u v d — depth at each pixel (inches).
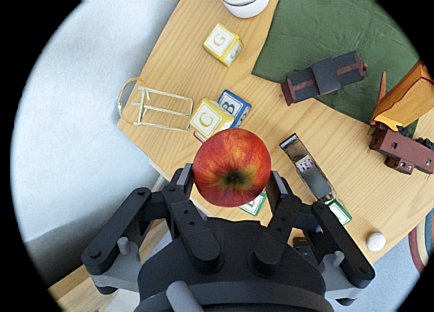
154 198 4.84
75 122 12.79
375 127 9.15
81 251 26.62
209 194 5.70
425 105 6.29
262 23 10.32
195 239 3.25
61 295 13.35
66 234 20.49
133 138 14.59
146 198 4.51
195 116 9.30
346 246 3.76
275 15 9.95
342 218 9.67
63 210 17.56
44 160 12.29
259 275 3.08
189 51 11.92
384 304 30.67
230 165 5.24
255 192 5.83
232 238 3.78
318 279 3.12
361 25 8.80
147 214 4.78
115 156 19.62
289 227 3.87
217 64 11.57
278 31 10.11
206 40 9.92
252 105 11.45
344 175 10.68
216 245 3.19
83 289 17.51
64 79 10.05
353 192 10.69
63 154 13.59
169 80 12.73
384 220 10.42
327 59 7.91
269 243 3.33
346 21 8.97
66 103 11.22
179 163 13.78
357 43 9.07
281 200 5.33
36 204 13.80
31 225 14.37
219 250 3.10
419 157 8.11
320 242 4.43
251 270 3.16
